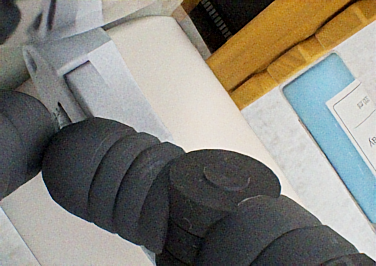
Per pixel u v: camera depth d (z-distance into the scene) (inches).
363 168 16.28
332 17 12.07
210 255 3.63
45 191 7.58
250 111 20.47
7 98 4.38
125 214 3.98
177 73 7.92
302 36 12.79
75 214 4.26
